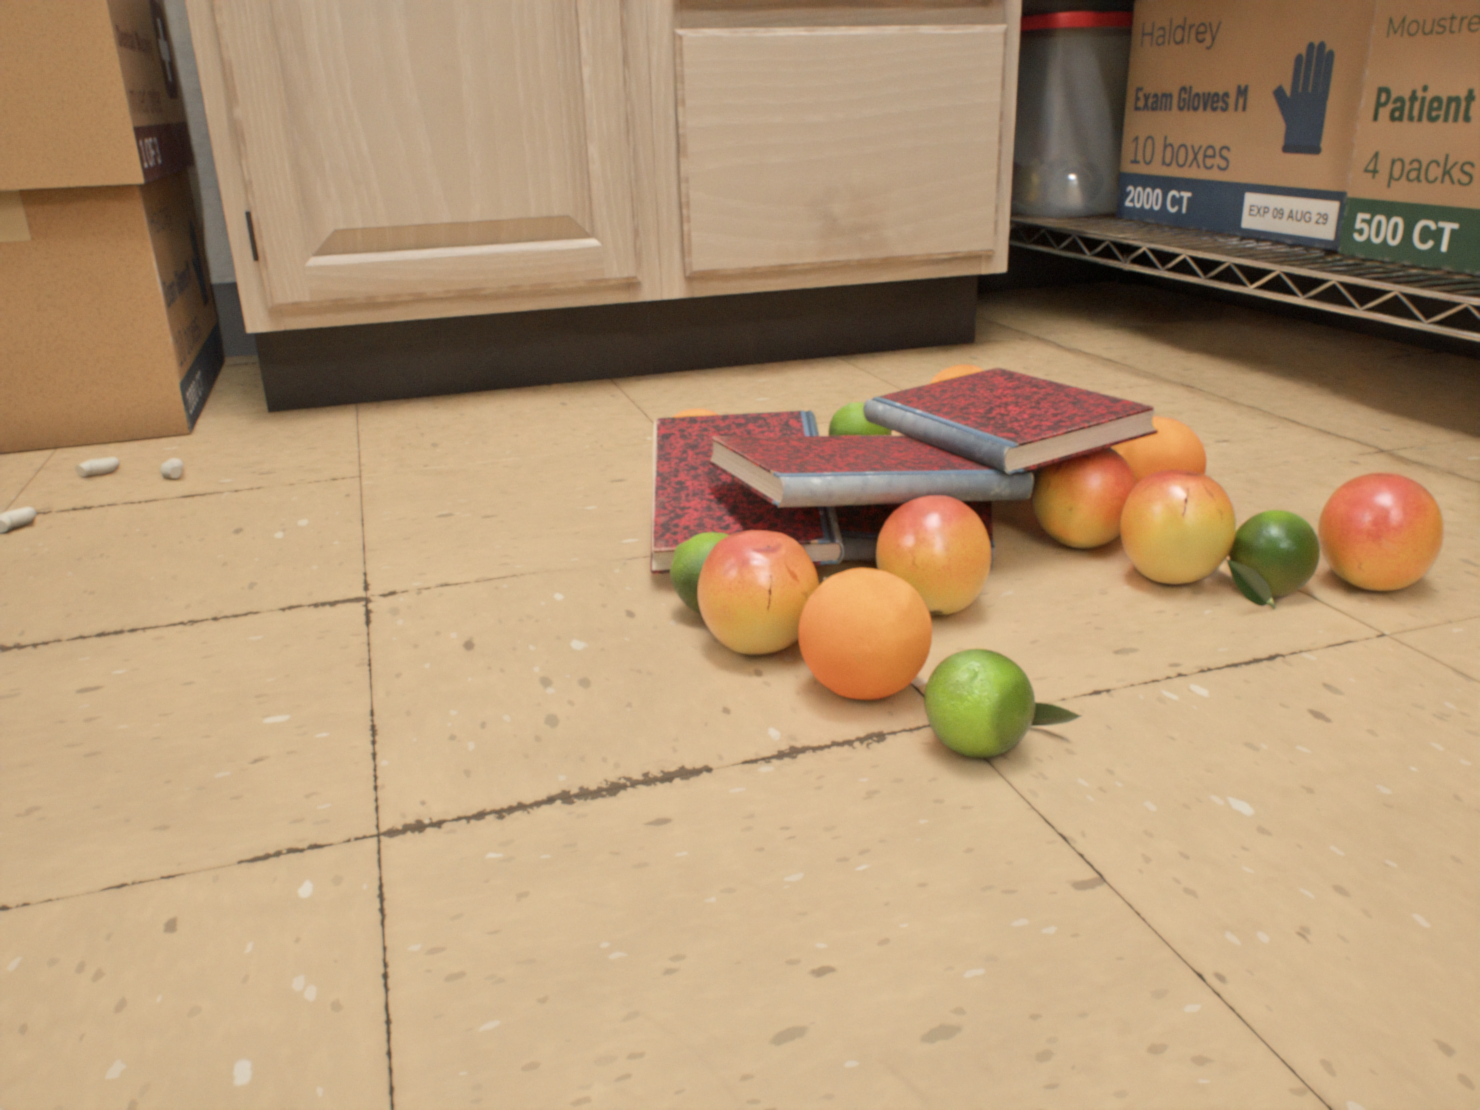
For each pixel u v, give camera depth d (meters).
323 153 1.177
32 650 0.760
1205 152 1.353
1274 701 0.651
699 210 1.313
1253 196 1.288
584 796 0.582
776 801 0.573
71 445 1.220
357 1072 0.420
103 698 0.694
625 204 1.286
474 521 0.970
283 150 1.164
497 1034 0.435
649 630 0.761
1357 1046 0.418
